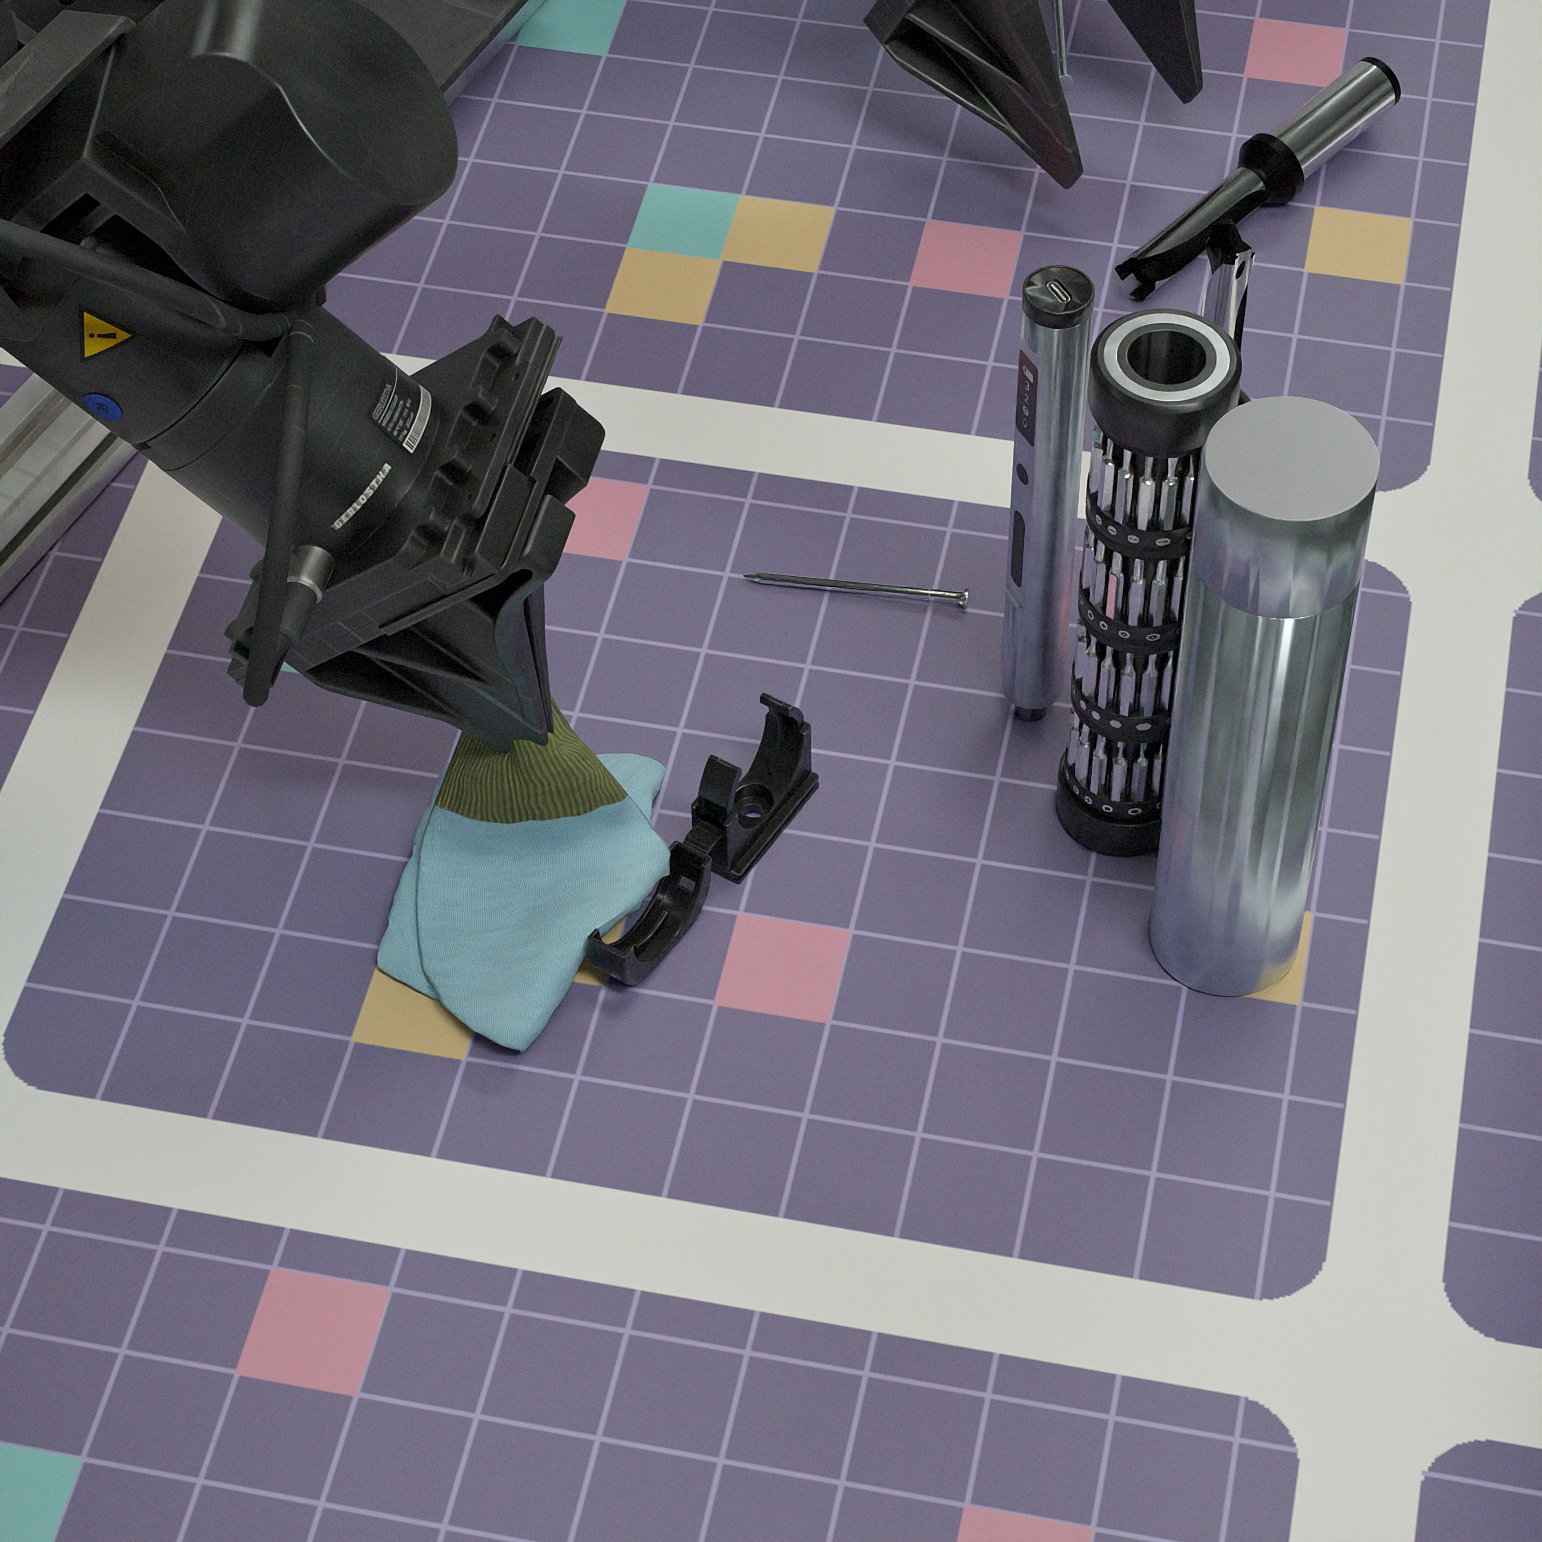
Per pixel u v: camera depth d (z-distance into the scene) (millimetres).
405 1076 991
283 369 871
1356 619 1095
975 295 1188
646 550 1116
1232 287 1023
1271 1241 953
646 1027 1000
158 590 1108
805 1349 934
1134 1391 925
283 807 1052
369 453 885
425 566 874
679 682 1081
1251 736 917
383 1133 979
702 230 1210
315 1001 1007
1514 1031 996
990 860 1037
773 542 1118
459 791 1010
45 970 1015
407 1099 986
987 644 1090
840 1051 994
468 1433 919
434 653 952
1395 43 1269
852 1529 901
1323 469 866
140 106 809
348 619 921
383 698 964
